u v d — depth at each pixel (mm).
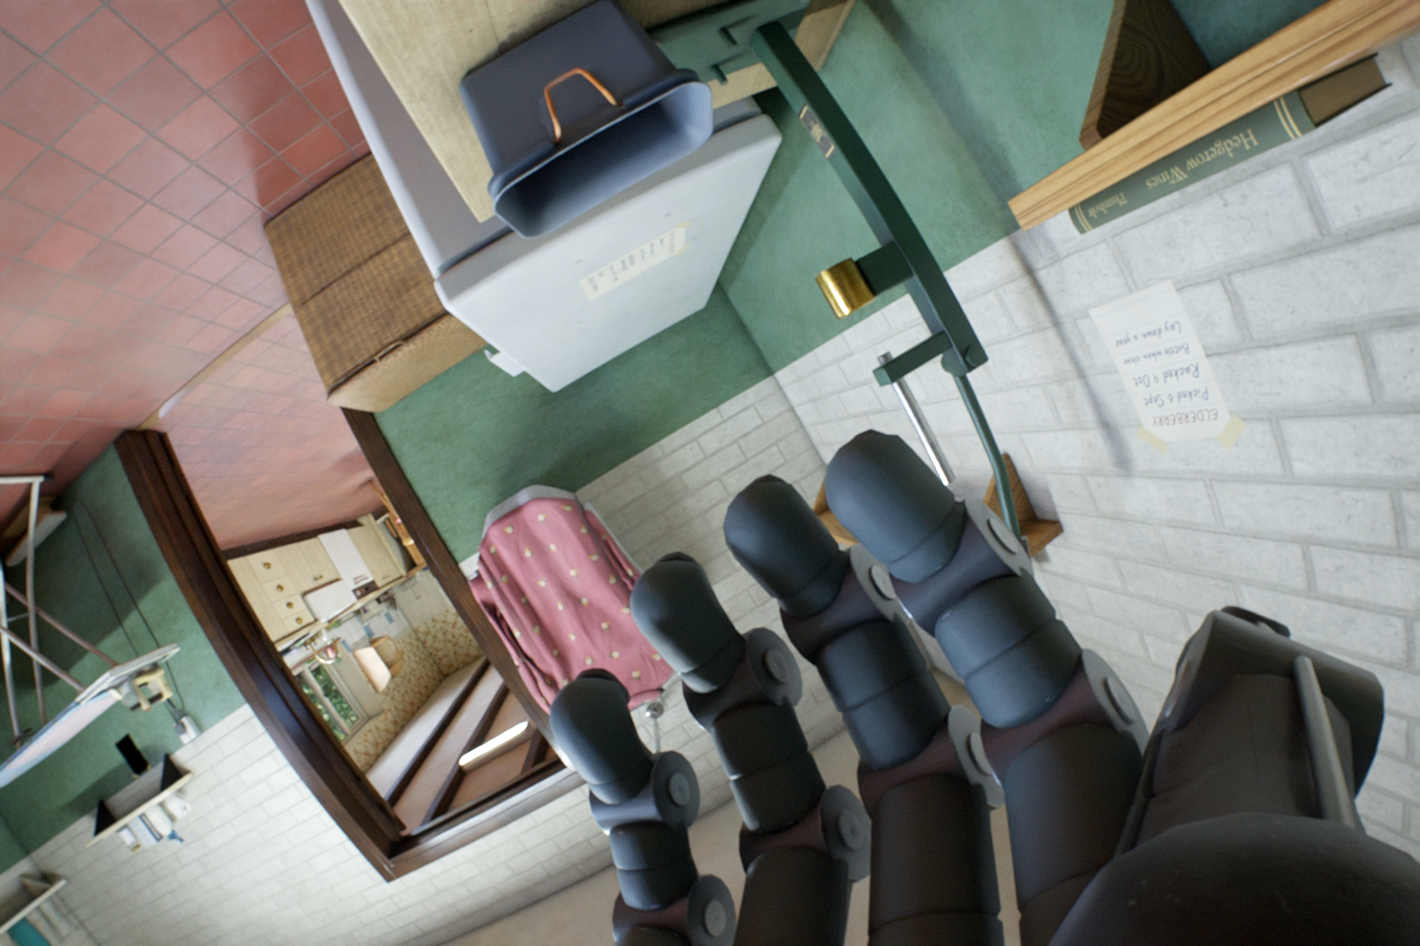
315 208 1291
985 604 77
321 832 1705
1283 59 153
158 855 1550
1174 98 212
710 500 1929
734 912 91
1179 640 723
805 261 1235
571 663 1676
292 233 1281
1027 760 65
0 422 966
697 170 778
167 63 657
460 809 1899
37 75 475
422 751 3982
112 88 608
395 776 3900
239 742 1641
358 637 5590
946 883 64
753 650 101
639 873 86
